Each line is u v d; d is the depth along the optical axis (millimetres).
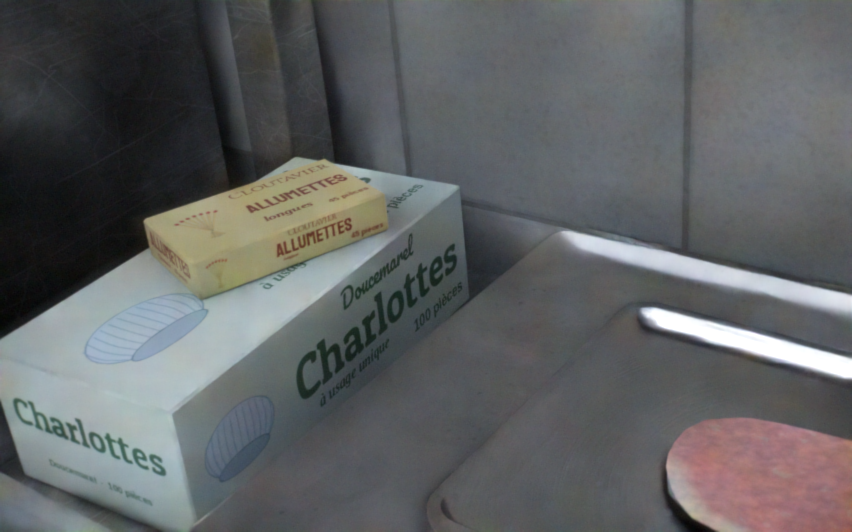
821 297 573
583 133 667
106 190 737
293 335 542
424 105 730
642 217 669
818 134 582
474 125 713
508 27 666
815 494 443
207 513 512
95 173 727
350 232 595
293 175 629
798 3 559
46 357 525
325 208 588
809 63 569
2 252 684
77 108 705
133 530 529
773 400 506
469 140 721
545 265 637
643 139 645
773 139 598
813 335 556
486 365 558
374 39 731
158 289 574
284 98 703
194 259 550
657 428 496
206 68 785
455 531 435
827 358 517
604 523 447
